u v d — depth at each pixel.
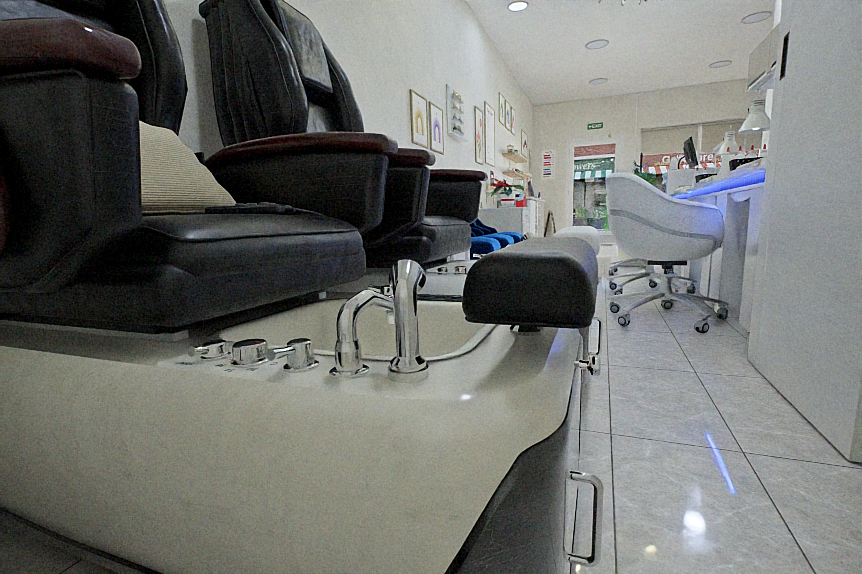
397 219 1.338
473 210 1.894
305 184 1.098
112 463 0.576
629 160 8.713
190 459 0.518
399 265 0.489
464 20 4.684
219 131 1.666
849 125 1.059
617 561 0.750
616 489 0.948
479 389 0.449
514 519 0.415
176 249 0.588
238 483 0.492
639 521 0.847
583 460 1.065
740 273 2.398
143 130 0.953
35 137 0.479
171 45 1.081
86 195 0.474
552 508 0.447
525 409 0.441
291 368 0.519
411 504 0.412
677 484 0.958
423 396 0.437
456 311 0.896
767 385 1.484
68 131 0.459
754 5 5.039
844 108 1.084
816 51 1.240
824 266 1.153
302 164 1.092
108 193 0.484
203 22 1.672
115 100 0.469
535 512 0.428
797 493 0.915
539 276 0.453
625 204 2.217
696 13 5.193
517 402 0.444
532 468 0.420
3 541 0.849
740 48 6.354
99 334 0.741
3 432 0.670
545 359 0.540
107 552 0.672
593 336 2.160
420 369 0.479
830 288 1.119
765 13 5.236
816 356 1.178
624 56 6.522
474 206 1.890
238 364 0.543
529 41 5.855
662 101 8.335
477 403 0.431
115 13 1.077
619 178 2.225
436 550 0.413
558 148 9.163
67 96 0.450
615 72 7.239
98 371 0.592
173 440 0.527
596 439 1.163
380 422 0.427
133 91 0.488
